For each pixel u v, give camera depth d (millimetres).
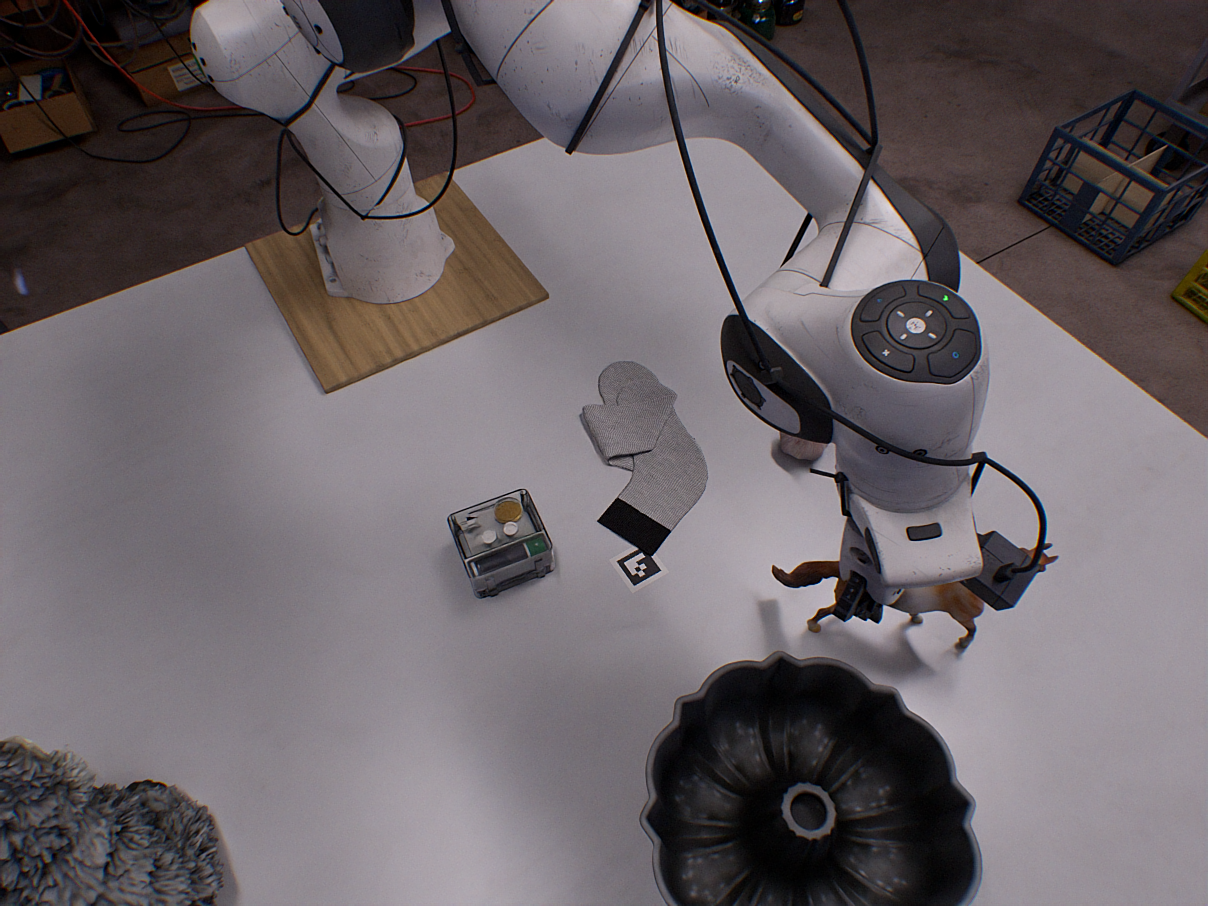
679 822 700
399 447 953
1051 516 891
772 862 664
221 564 866
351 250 1020
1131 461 933
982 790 728
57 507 909
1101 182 2318
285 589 848
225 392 1004
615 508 899
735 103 515
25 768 559
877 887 674
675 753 704
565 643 812
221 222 2510
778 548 871
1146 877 687
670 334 1054
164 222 2512
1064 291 2304
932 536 528
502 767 743
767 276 1115
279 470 936
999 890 682
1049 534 878
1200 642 806
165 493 919
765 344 512
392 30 532
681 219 1186
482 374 1017
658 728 762
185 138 2767
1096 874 688
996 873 690
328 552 873
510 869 695
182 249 2439
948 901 608
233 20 765
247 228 2492
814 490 914
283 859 701
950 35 3112
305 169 2661
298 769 744
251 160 2692
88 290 2340
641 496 907
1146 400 984
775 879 671
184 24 2897
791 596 839
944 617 824
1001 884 685
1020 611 827
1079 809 718
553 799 727
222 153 2716
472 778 738
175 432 969
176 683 791
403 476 929
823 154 529
